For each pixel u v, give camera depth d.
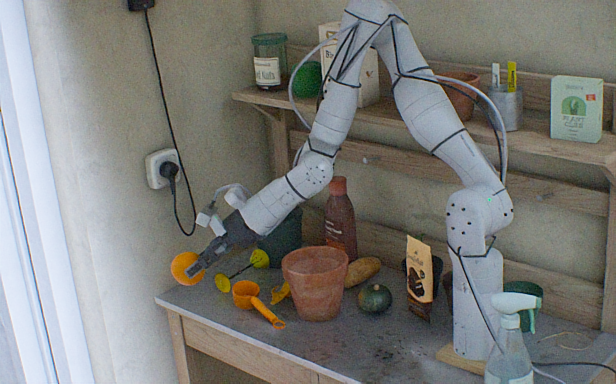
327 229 2.062
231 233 1.772
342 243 2.040
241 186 1.833
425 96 1.607
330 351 1.759
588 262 1.770
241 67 2.179
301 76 1.948
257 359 1.887
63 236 2.006
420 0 1.839
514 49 1.727
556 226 1.795
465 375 1.640
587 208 1.691
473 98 1.709
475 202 1.538
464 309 1.624
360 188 2.133
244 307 1.939
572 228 1.770
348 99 1.700
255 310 1.941
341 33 1.678
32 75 1.865
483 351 1.644
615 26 1.568
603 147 1.529
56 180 1.953
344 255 1.875
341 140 1.735
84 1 1.809
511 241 1.884
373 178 2.094
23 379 2.152
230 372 2.365
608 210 1.661
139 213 2.031
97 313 2.025
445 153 1.618
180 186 2.108
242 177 2.257
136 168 1.999
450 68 1.804
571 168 1.728
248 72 2.201
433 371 1.662
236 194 1.765
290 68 2.111
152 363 2.149
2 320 2.119
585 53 1.627
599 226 1.726
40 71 1.852
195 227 2.170
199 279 1.817
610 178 1.577
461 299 1.622
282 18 2.123
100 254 1.970
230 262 2.178
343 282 1.862
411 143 1.982
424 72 1.637
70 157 1.879
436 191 1.979
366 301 1.870
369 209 2.136
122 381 2.088
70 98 1.832
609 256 1.677
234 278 2.095
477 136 1.650
